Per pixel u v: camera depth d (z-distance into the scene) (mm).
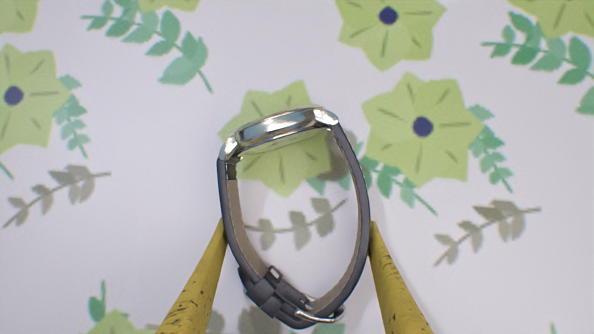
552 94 210
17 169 212
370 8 220
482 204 202
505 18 217
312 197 205
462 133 208
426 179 205
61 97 218
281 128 166
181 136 212
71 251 205
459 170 205
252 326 197
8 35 224
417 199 204
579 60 212
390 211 203
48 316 200
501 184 204
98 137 214
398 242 201
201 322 140
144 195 208
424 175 205
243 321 197
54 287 202
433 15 219
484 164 205
